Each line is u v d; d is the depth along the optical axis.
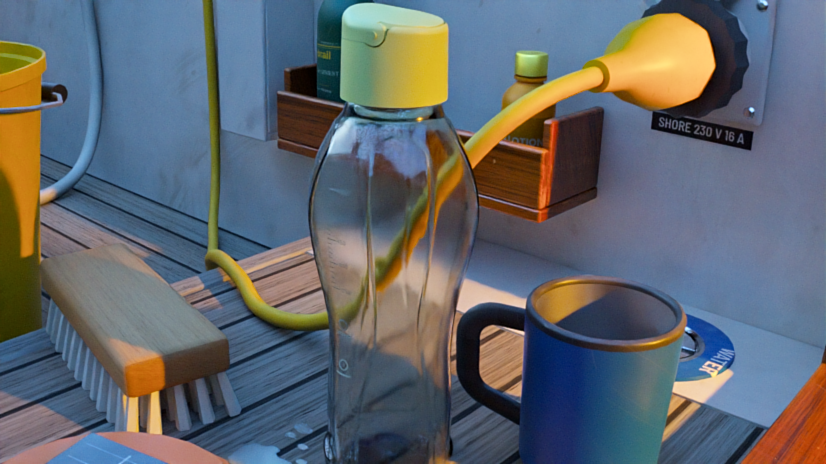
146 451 0.265
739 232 0.620
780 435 0.448
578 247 0.719
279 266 0.716
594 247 0.708
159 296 0.534
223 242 0.981
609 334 0.482
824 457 0.428
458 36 0.745
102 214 1.059
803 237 0.588
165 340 0.481
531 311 0.433
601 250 0.705
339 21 0.747
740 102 0.587
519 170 0.634
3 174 0.597
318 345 0.591
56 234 0.991
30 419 0.491
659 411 0.428
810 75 0.556
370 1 0.758
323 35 0.759
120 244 0.614
